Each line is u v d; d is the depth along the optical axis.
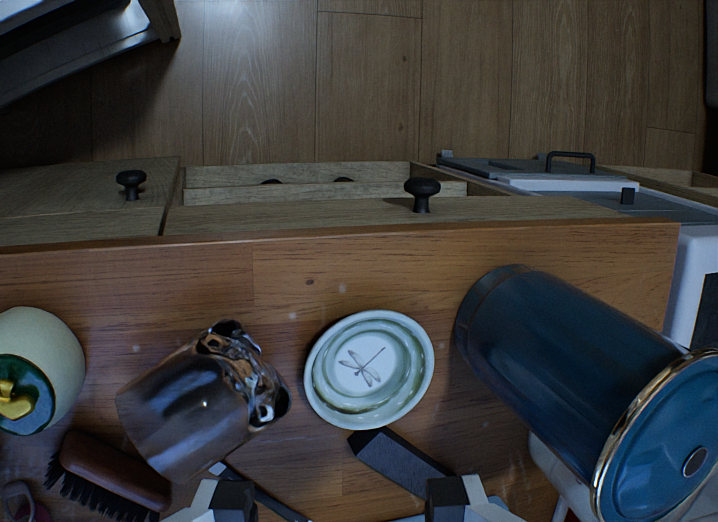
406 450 0.419
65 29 0.804
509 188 0.879
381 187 0.820
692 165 1.445
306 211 0.495
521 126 1.254
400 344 0.407
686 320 0.538
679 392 0.235
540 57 1.218
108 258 0.343
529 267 0.417
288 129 1.116
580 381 0.283
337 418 0.398
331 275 0.388
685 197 0.918
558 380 0.298
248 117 1.087
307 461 0.427
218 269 0.365
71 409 0.363
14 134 0.959
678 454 0.237
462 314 0.415
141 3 0.550
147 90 1.016
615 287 0.465
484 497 0.135
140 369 0.369
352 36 1.094
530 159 1.285
